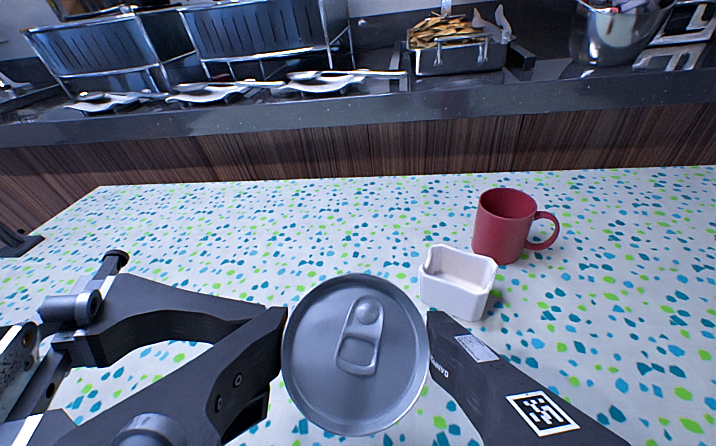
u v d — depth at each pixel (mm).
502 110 630
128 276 162
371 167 863
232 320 154
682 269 419
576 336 362
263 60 1134
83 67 792
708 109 667
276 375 134
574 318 381
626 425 290
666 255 441
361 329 146
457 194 617
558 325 376
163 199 736
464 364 119
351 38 1005
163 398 90
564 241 484
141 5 790
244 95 755
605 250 461
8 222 1221
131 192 784
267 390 128
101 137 785
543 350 354
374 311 151
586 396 313
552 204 560
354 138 806
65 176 1015
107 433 78
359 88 689
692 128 700
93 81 1187
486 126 746
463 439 296
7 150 965
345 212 611
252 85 717
